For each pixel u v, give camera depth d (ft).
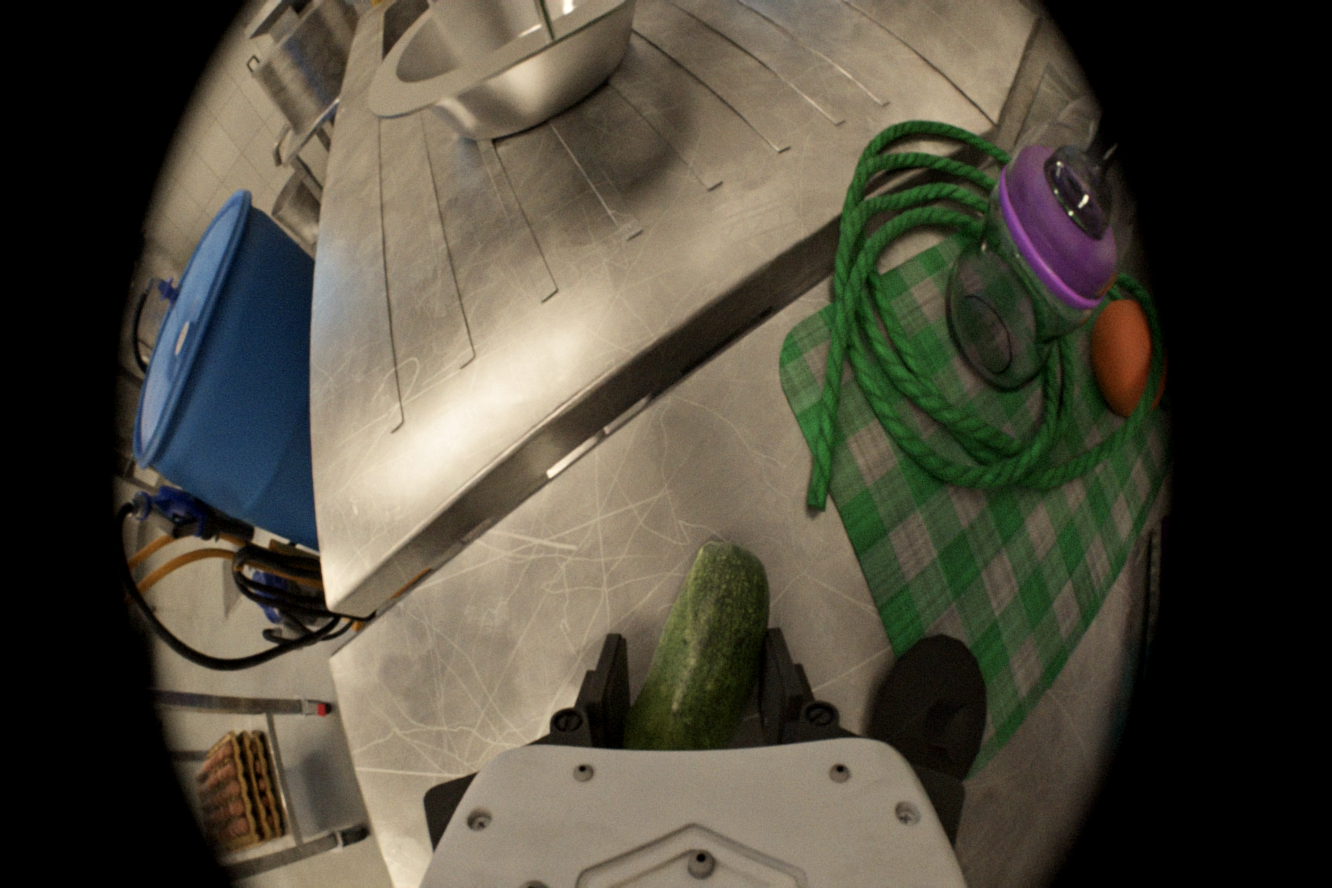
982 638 0.463
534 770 0.242
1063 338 0.524
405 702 0.599
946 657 0.447
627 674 0.497
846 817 0.181
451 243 0.879
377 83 0.834
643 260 0.751
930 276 0.638
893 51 0.865
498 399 0.724
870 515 0.554
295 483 2.052
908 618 0.502
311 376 0.879
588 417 0.749
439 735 0.575
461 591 0.638
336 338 0.892
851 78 0.832
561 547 0.630
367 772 0.570
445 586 0.645
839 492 0.572
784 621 0.544
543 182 0.874
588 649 0.581
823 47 0.886
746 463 0.615
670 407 0.661
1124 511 0.424
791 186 0.749
